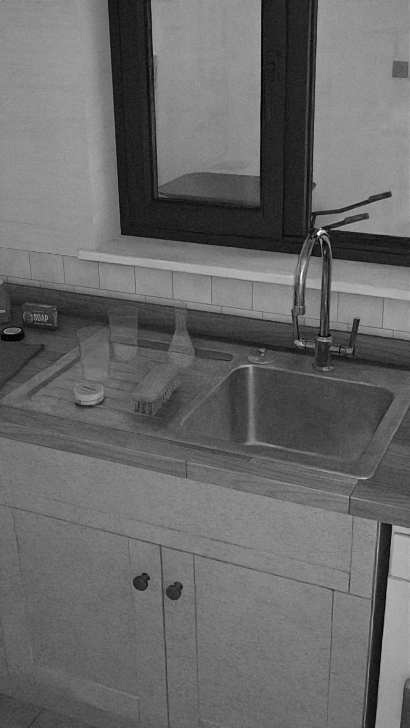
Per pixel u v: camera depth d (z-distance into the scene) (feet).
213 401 6.636
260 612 6.028
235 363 7.039
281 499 5.492
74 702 7.552
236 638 6.210
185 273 7.519
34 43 7.307
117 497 6.169
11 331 7.678
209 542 5.949
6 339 7.541
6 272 8.309
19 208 7.996
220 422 6.799
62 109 7.432
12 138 7.745
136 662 6.703
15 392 6.624
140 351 7.345
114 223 8.068
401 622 5.639
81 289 8.028
